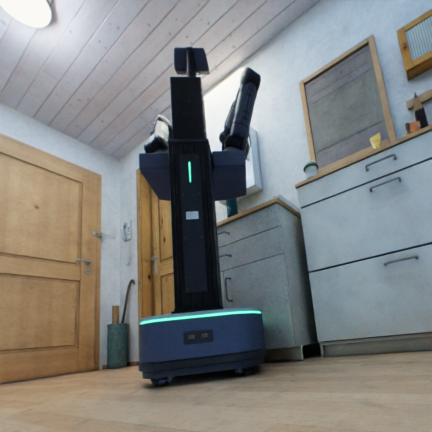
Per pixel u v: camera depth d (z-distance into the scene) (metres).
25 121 2.460
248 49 2.124
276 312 1.333
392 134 1.482
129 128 2.747
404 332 1.142
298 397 0.552
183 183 1.057
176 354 0.916
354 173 1.333
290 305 1.311
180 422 0.465
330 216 1.380
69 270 2.502
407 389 0.518
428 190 1.147
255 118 2.079
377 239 1.241
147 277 2.730
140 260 2.713
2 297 2.085
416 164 1.195
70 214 2.601
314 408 0.459
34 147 2.468
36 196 2.397
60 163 2.612
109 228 2.925
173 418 0.497
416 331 1.118
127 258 2.854
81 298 2.541
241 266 1.485
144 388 0.942
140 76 2.240
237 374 1.044
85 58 2.061
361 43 1.637
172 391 0.809
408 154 1.205
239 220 1.527
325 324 1.336
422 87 1.445
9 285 2.132
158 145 1.326
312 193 1.450
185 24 1.915
